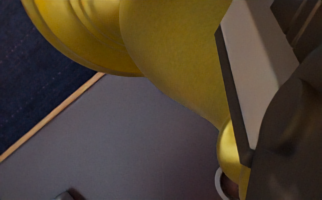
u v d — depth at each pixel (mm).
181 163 477
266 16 69
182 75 190
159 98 460
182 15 196
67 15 298
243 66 60
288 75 52
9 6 1581
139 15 213
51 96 1651
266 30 63
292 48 62
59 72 1609
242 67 60
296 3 66
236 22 70
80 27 301
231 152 157
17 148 537
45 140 519
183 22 195
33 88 1662
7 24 1607
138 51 215
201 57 184
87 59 316
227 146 156
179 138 469
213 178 472
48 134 515
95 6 281
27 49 1616
